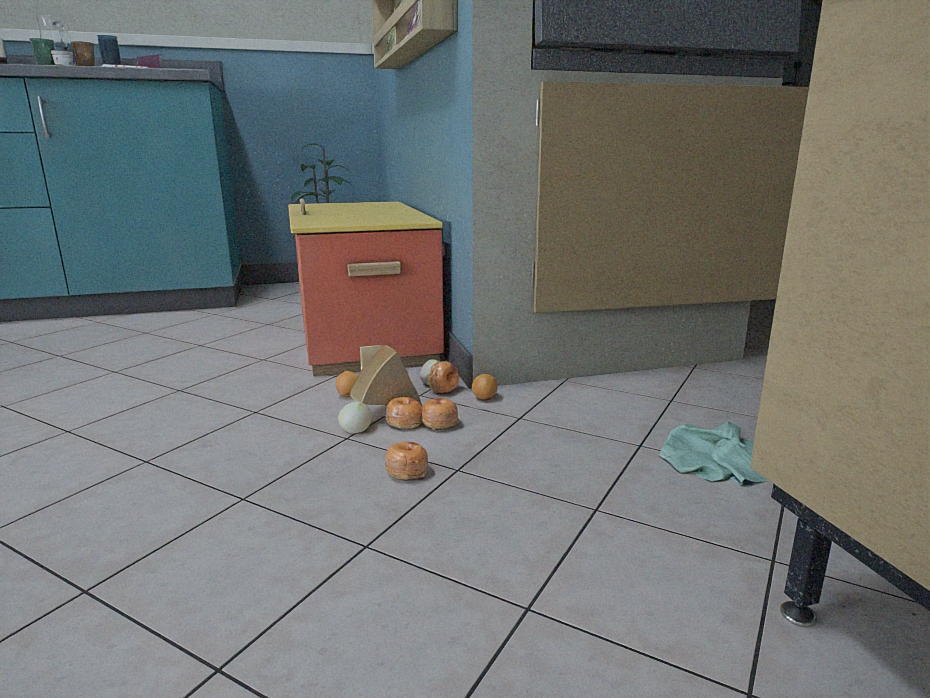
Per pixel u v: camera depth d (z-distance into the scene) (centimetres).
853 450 71.4
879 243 66.0
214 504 119.0
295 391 173.7
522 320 173.5
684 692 77.9
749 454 134.1
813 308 75.2
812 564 85.6
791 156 172.5
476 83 151.0
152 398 169.0
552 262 167.3
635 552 104.7
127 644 85.5
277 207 301.3
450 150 176.1
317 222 178.8
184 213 243.1
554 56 153.8
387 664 82.2
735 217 174.6
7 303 241.6
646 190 166.6
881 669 81.3
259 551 105.1
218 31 273.0
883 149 64.6
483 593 95.3
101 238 237.7
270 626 88.9
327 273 175.5
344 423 145.2
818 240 73.6
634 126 160.6
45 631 87.9
